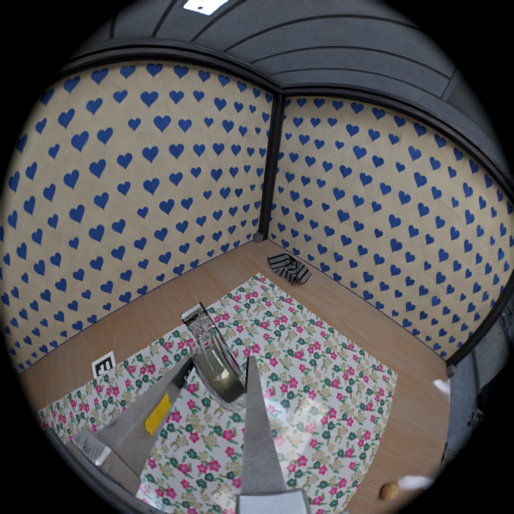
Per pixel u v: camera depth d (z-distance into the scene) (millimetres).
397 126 239
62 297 182
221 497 85
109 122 155
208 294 485
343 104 322
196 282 518
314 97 371
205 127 349
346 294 551
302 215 618
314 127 431
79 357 191
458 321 211
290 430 215
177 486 81
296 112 445
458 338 204
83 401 115
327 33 270
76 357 185
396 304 428
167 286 481
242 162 515
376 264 457
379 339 391
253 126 462
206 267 585
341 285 590
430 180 228
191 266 555
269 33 380
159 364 284
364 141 340
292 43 454
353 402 250
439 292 281
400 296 410
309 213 591
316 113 400
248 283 544
